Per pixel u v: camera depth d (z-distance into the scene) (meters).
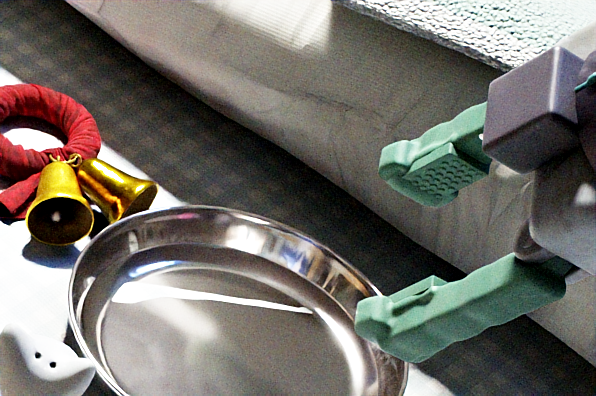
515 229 0.816
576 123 0.586
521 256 0.619
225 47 0.869
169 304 0.836
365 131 0.837
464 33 0.801
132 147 0.926
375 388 0.818
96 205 0.863
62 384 0.638
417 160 0.709
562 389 0.856
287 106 0.864
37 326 0.808
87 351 0.765
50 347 0.645
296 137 0.898
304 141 0.895
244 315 0.842
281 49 0.854
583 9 0.825
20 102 0.911
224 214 0.862
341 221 0.918
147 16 0.891
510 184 0.797
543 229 0.597
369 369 0.829
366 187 0.884
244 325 0.836
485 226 0.831
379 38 0.835
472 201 0.825
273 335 0.836
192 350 0.815
